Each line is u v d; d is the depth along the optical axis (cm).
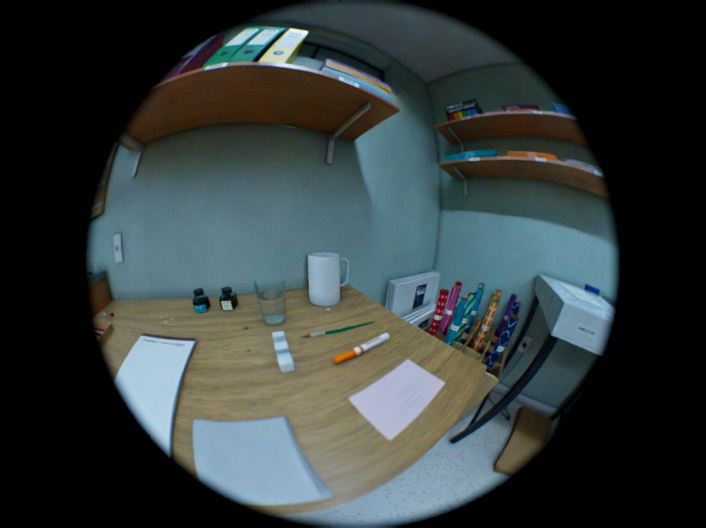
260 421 9.8
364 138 57.9
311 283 44.2
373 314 41.8
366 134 57.8
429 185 90.1
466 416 42.8
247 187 40.3
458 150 76.4
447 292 62.3
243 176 38.3
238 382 14.8
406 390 17.6
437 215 101.6
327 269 42.6
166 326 16.7
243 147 34.6
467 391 14.4
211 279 39.3
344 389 18.3
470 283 85.9
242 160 36.2
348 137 50.7
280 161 43.7
